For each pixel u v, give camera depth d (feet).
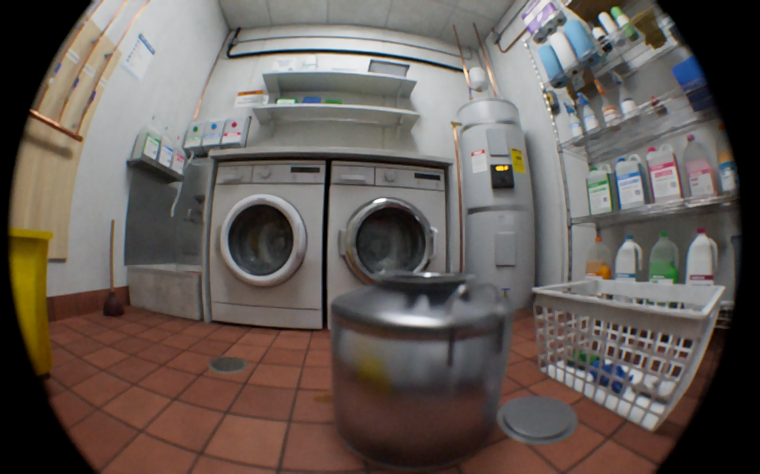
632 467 0.365
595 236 3.497
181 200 5.198
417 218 3.962
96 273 2.296
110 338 1.686
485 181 4.787
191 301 3.370
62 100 1.019
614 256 3.007
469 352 0.993
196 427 1.028
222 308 3.491
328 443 1.208
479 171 4.898
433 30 6.440
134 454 0.516
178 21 3.000
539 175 5.137
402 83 5.619
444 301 1.181
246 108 5.647
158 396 1.172
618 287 1.871
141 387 1.177
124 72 2.165
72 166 1.584
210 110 5.458
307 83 5.581
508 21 4.932
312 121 5.778
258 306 3.613
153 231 4.148
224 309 3.496
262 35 5.828
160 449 0.675
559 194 4.495
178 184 5.123
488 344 1.027
